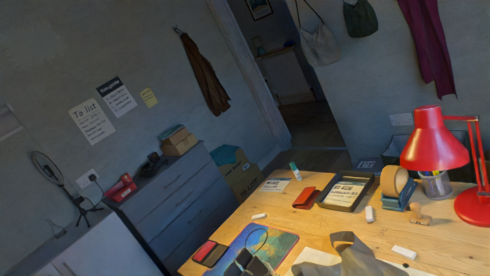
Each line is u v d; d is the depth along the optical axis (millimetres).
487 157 1953
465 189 1067
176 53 2954
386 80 2137
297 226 1289
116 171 2603
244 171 3046
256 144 3532
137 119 2717
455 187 1094
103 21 2562
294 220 1329
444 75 1879
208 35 3172
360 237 1095
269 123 3582
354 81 2297
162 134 2694
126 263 2238
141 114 2740
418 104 2089
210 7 3146
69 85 2403
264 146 3604
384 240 1040
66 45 2396
